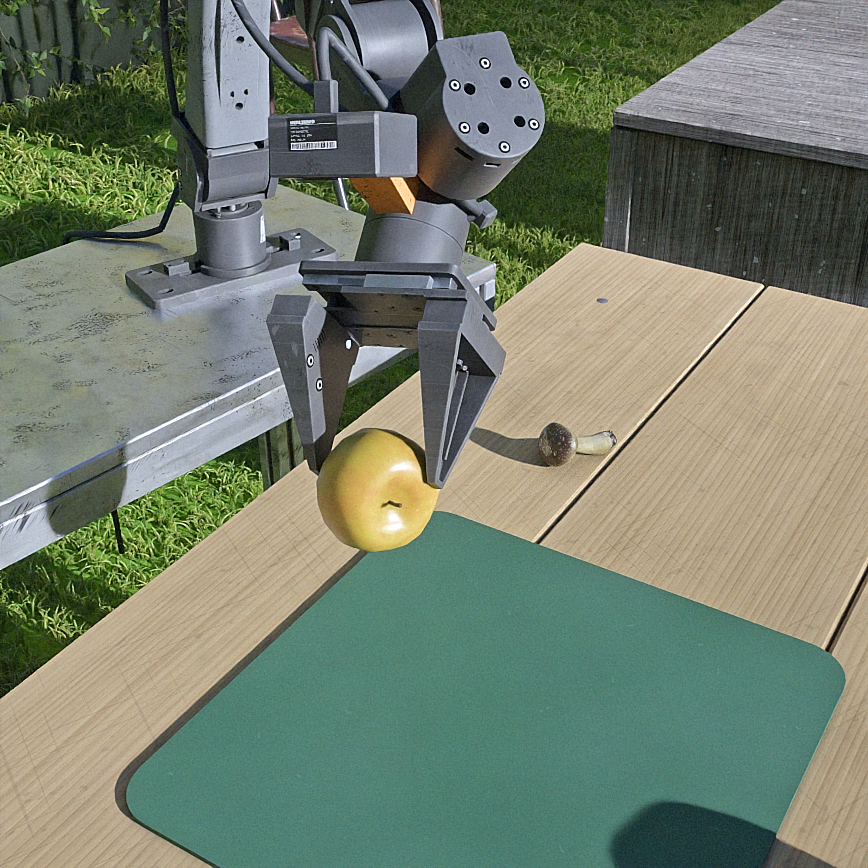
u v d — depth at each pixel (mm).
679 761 655
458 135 631
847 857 607
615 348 1057
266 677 710
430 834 615
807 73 1602
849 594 778
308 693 699
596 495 870
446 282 663
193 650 735
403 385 1004
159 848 613
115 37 4320
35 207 3289
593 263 1207
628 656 724
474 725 677
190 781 645
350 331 734
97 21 3852
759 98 1513
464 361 686
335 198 3346
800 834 619
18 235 3134
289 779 645
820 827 623
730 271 1510
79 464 866
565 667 716
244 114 1004
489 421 956
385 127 611
